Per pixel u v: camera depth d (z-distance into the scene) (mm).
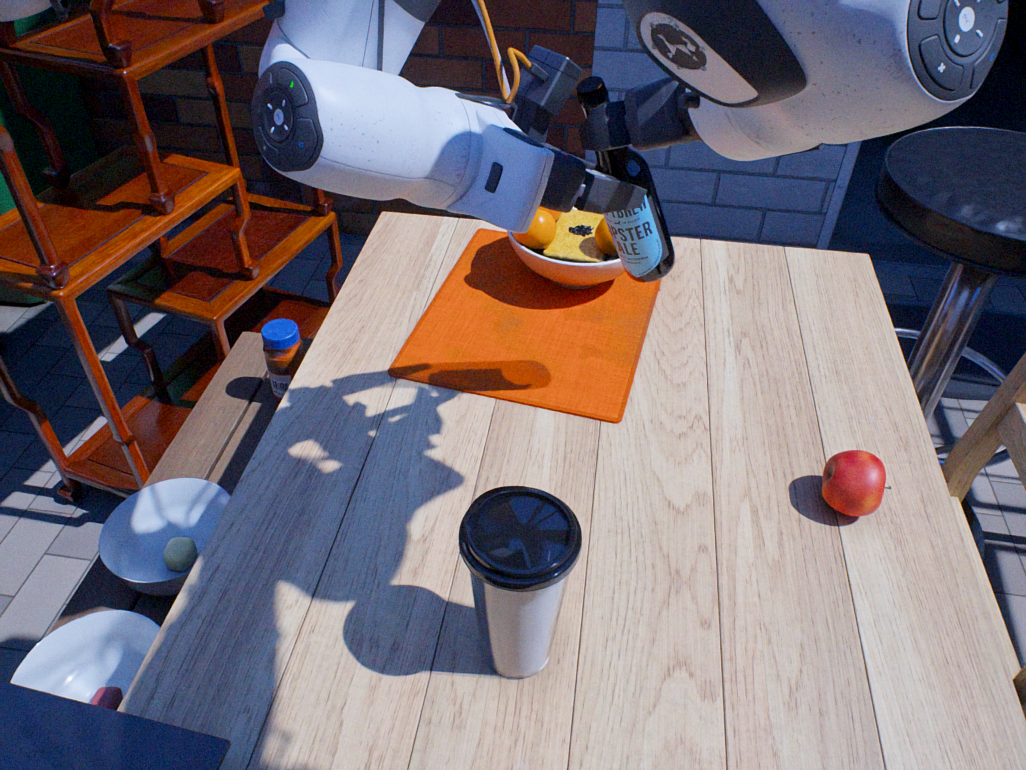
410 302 1105
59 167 1498
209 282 1740
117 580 1073
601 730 663
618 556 793
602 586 767
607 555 794
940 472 882
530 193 585
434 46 2169
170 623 732
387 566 781
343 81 522
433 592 760
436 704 678
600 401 955
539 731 662
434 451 896
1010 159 1254
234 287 1727
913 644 725
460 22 2118
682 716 673
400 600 753
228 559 785
